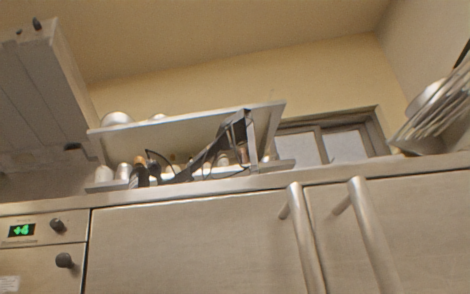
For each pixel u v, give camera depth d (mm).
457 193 345
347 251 344
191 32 1291
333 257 345
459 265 316
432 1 987
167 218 410
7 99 1001
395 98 1133
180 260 382
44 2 1172
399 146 993
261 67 1336
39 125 1128
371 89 1171
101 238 419
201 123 989
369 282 327
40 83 950
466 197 342
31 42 837
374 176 376
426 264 322
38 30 839
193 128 1011
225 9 1205
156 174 774
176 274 375
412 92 1090
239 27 1273
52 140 1211
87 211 447
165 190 429
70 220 447
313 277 283
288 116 1200
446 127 941
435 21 979
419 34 1046
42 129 1149
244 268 361
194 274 370
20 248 445
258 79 1311
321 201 375
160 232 403
